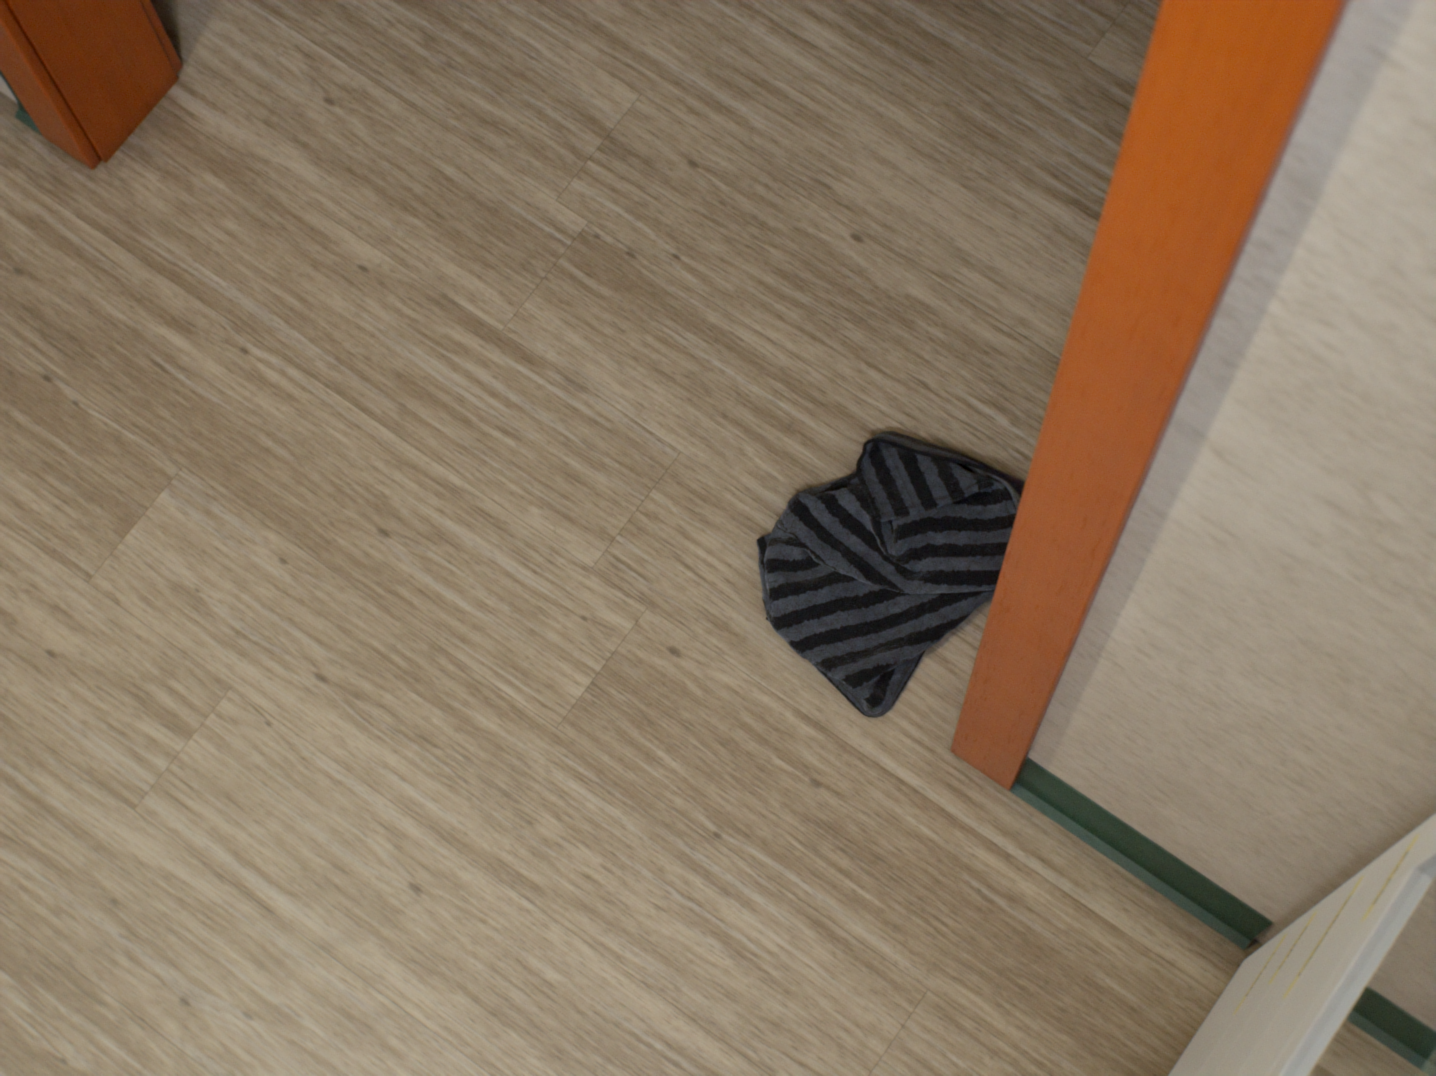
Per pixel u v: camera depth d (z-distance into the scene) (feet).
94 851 7.852
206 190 8.541
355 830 7.849
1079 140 8.505
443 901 7.772
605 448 8.214
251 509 8.184
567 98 8.609
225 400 8.304
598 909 7.751
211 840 7.852
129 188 8.552
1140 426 4.641
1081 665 6.367
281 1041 7.655
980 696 7.047
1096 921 7.696
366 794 7.883
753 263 8.400
